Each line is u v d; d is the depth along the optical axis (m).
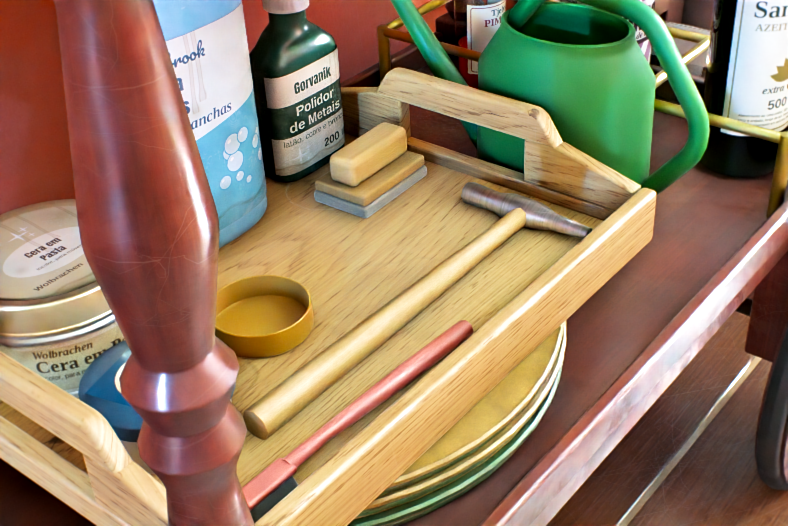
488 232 0.658
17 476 0.586
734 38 0.751
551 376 0.596
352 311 0.623
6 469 0.590
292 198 0.730
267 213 0.716
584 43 0.768
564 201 0.703
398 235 0.686
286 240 0.688
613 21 0.728
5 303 0.539
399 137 0.725
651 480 0.903
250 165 0.677
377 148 0.710
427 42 0.795
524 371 0.589
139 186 0.274
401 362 0.583
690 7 1.425
